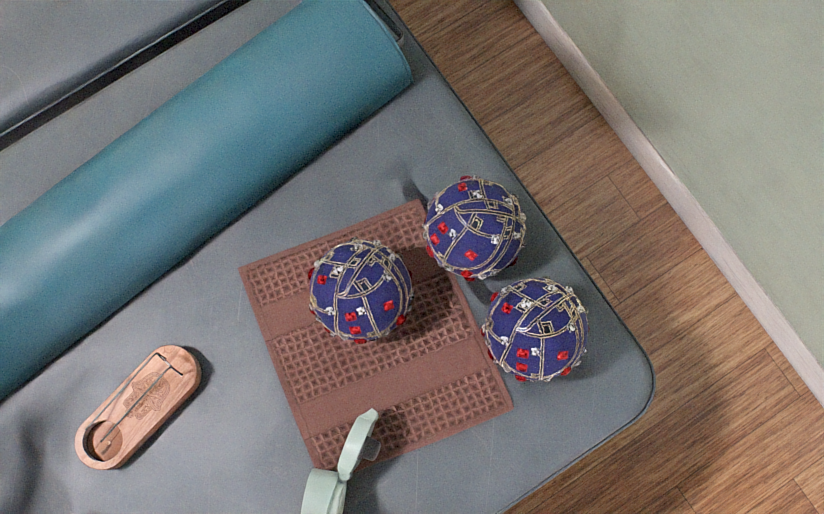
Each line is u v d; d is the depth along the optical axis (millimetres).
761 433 1560
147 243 964
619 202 1663
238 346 992
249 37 1079
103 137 1053
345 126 1027
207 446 967
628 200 1663
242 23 1084
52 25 1089
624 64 1527
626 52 1494
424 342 985
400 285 919
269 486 956
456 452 960
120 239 952
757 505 1532
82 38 1085
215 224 1001
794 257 1385
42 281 936
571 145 1691
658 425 1567
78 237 942
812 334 1479
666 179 1617
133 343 995
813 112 1125
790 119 1180
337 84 992
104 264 952
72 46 1083
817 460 1546
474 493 950
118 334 998
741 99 1260
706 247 1625
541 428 964
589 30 1571
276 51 987
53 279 939
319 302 918
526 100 1714
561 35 1671
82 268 945
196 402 978
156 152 961
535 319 891
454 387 973
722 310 1612
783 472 1543
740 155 1354
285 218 1024
